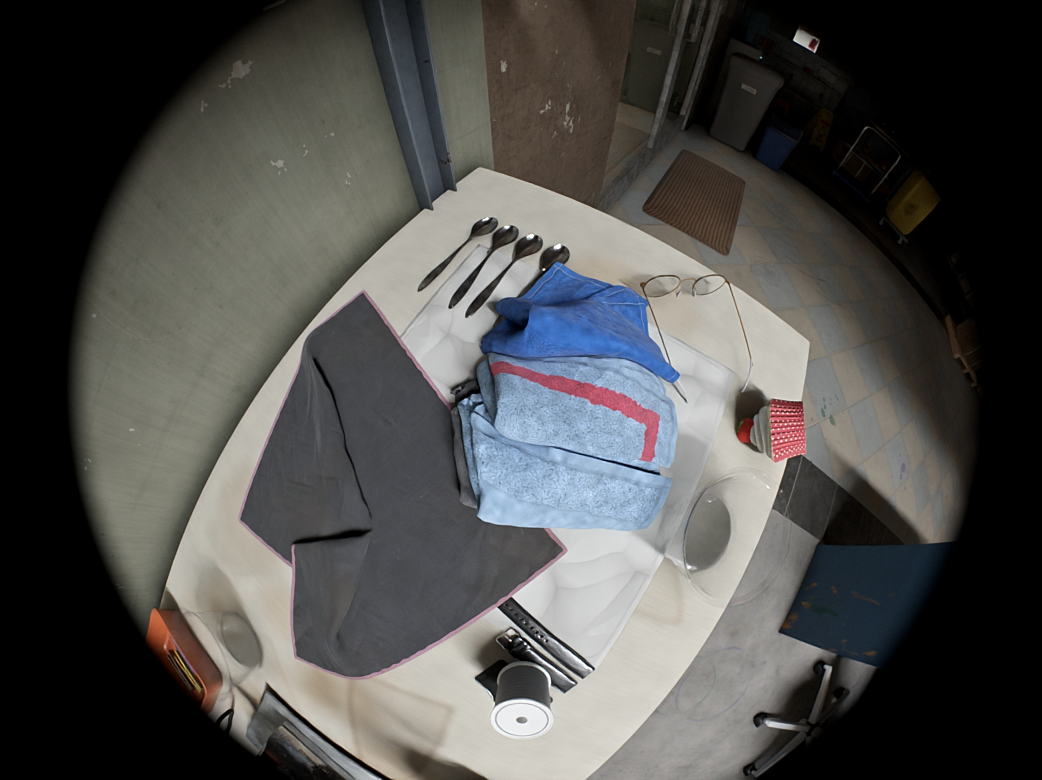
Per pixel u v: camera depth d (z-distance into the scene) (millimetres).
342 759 151
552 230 403
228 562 243
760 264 1430
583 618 244
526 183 443
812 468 1035
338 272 371
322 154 244
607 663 226
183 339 204
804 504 982
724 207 1585
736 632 818
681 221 1505
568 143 680
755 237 1512
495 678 218
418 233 405
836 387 1170
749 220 1570
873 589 497
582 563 264
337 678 208
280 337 335
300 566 250
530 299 342
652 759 612
